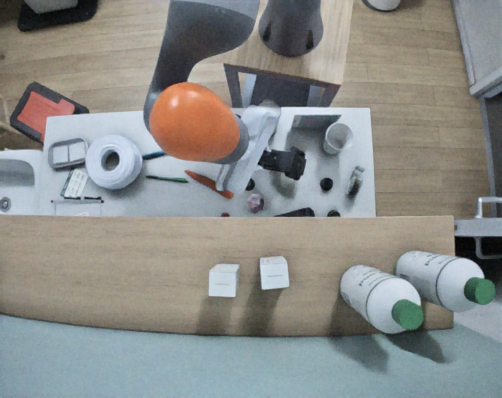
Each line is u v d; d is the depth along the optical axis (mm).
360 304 362
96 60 1951
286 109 957
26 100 1434
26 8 2019
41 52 1989
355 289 390
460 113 1782
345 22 1066
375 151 1787
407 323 291
